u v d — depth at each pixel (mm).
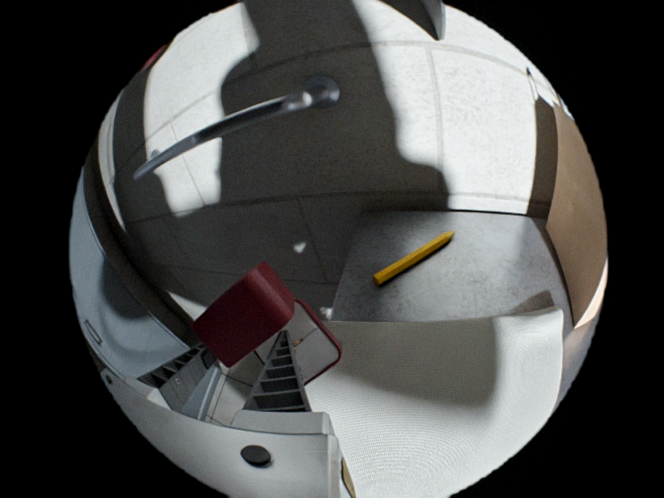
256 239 483
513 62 117
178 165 382
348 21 164
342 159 318
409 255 258
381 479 103
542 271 203
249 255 530
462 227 287
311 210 397
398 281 250
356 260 285
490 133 227
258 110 201
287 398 68
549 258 210
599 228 75
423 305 222
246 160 350
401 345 195
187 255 619
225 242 519
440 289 230
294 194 381
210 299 805
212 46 190
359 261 283
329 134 295
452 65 179
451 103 219
